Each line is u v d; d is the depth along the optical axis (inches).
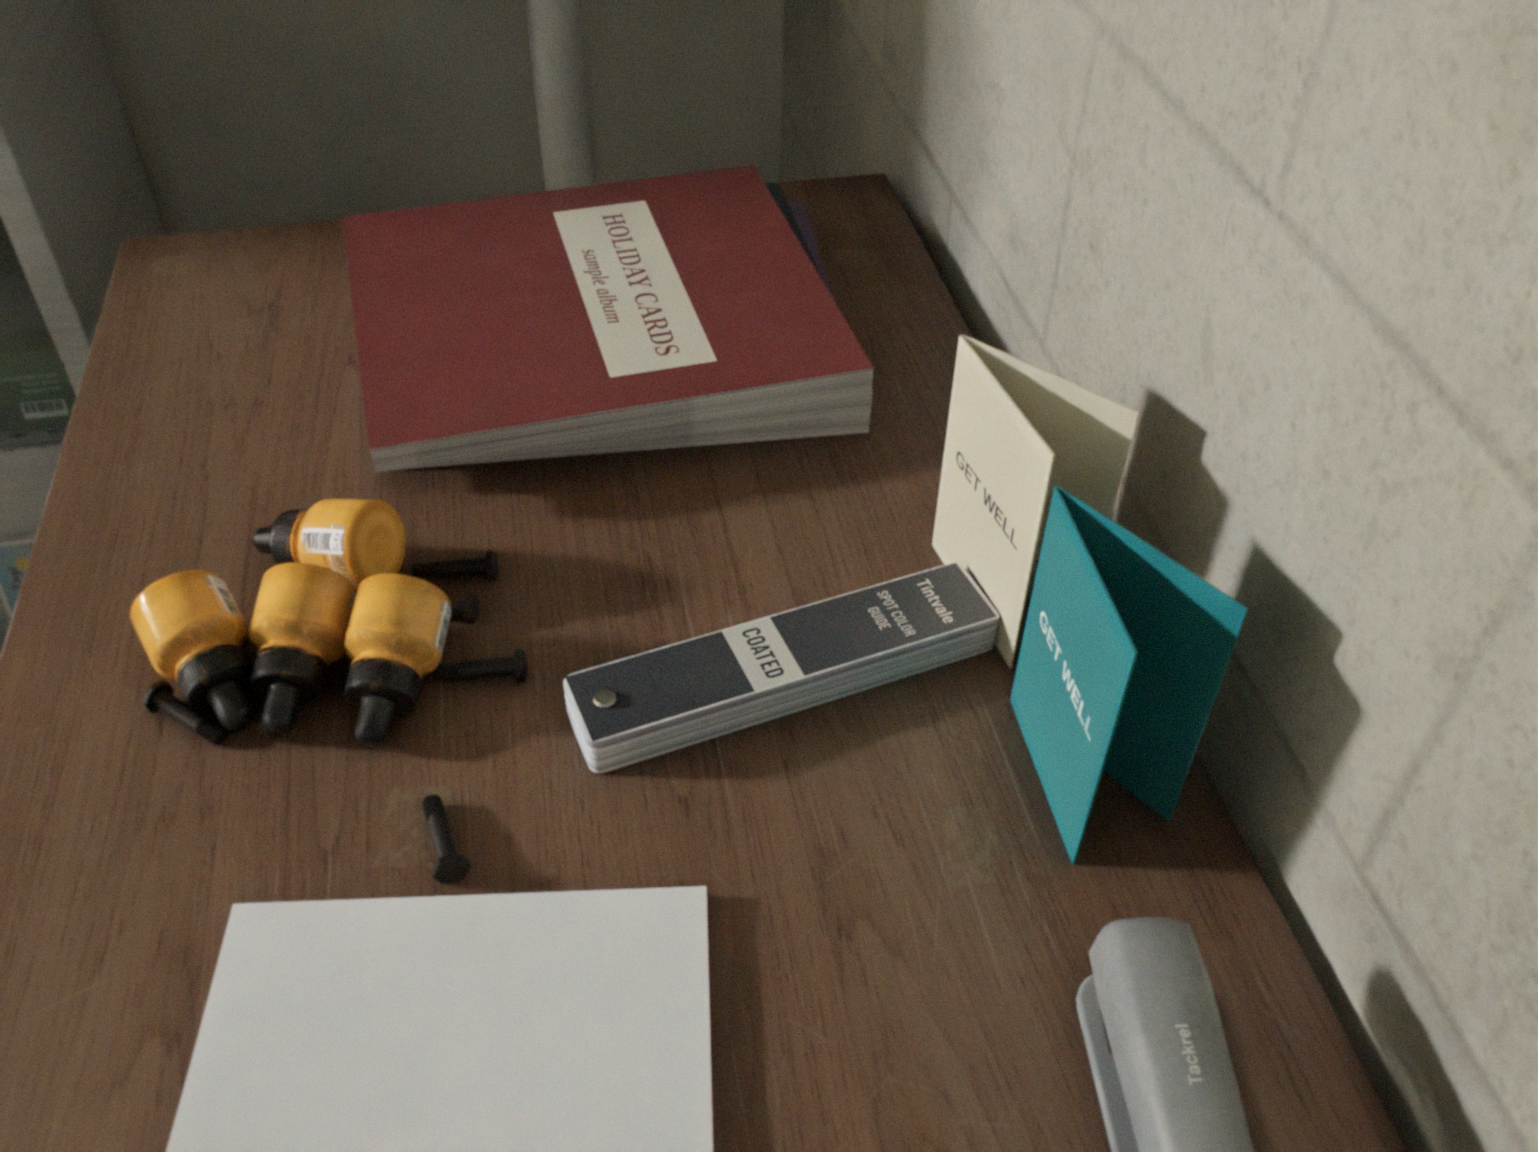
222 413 34.99
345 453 33.85
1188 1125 19.18
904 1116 21.74
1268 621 24.66
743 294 35.56
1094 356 30.92
